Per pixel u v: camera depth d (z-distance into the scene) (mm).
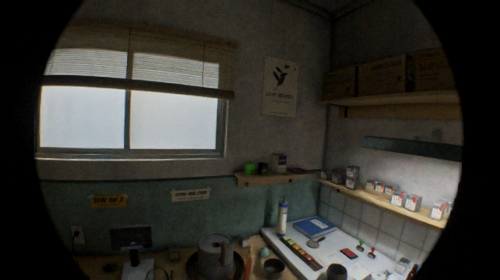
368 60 1244
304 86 1470
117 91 1057
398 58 866
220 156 1302
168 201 1127
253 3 1234
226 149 1252
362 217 1250
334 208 1485
